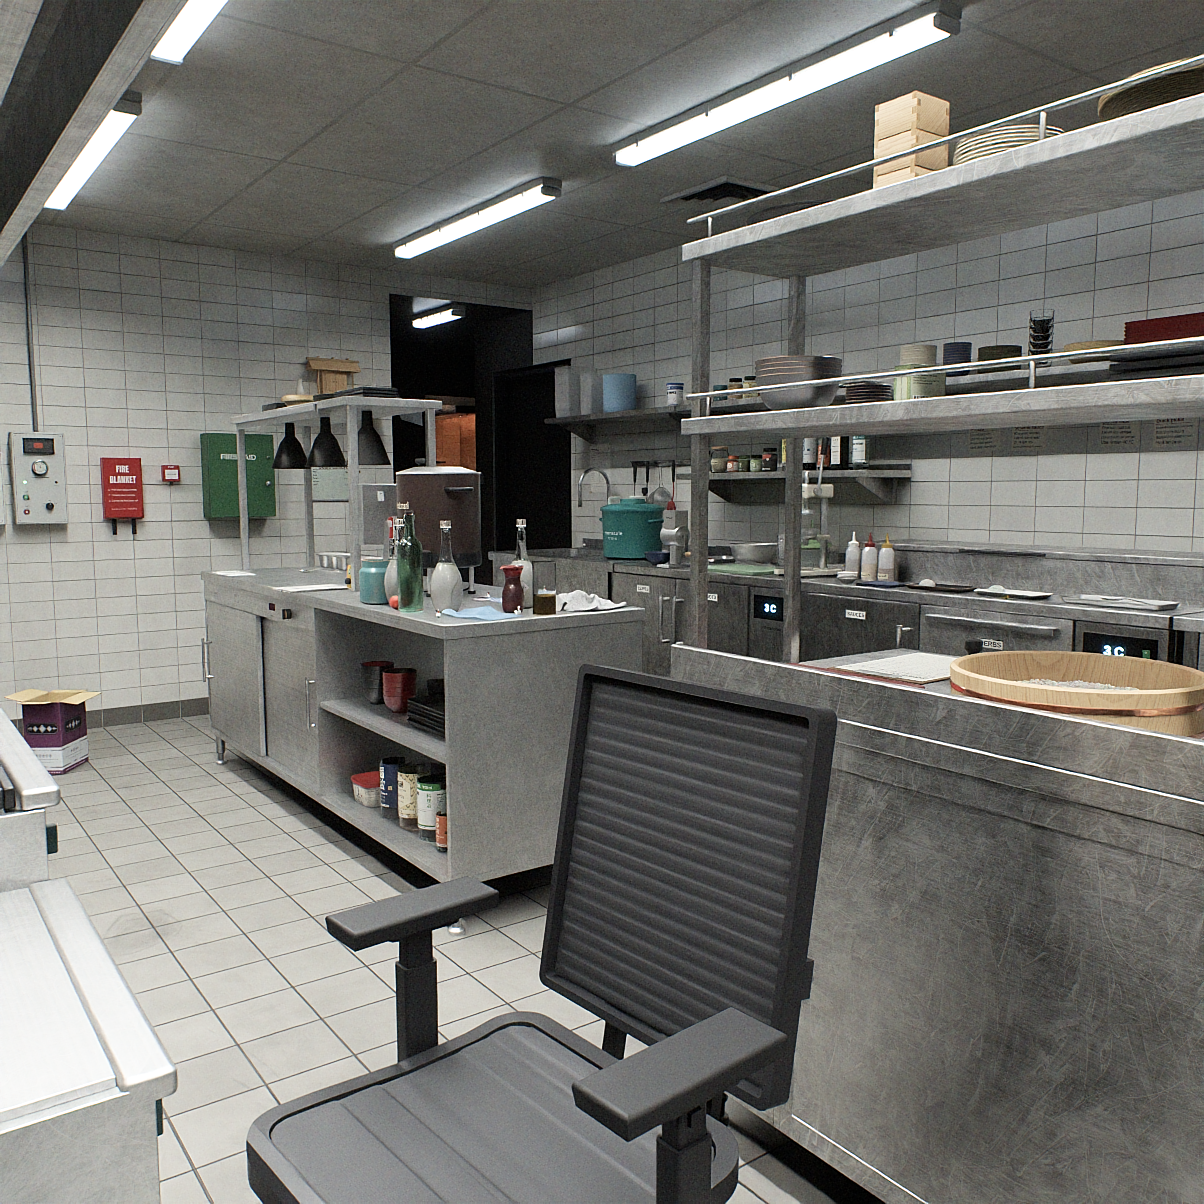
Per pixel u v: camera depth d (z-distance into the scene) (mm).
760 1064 1162
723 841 1443
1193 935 1250
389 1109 1411
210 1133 2061
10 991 1151
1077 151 1320
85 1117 954
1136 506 3785
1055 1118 1414
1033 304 4058
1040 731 1389
